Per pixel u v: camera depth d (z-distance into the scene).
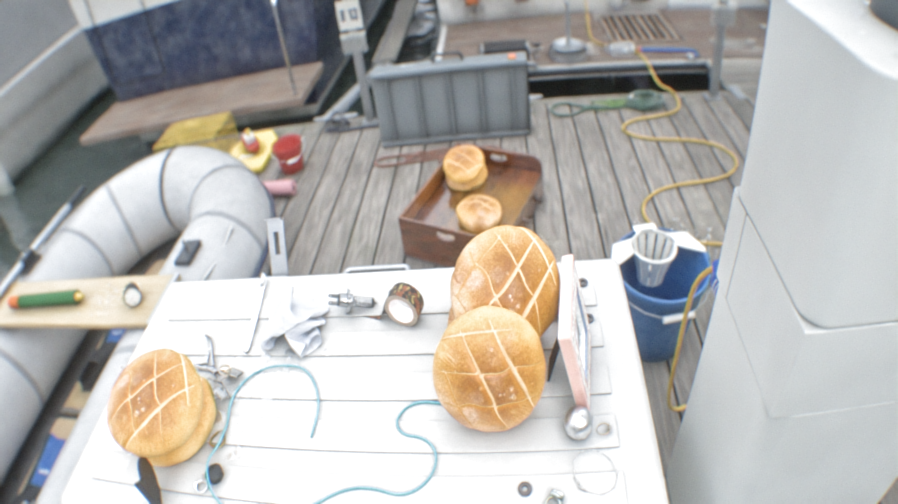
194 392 0.771
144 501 0.736
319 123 2.930
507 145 2.459
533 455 0.723
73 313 1.437
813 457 0.546
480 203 1.878
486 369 0.691
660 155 2.235
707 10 3.529
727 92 2.588
